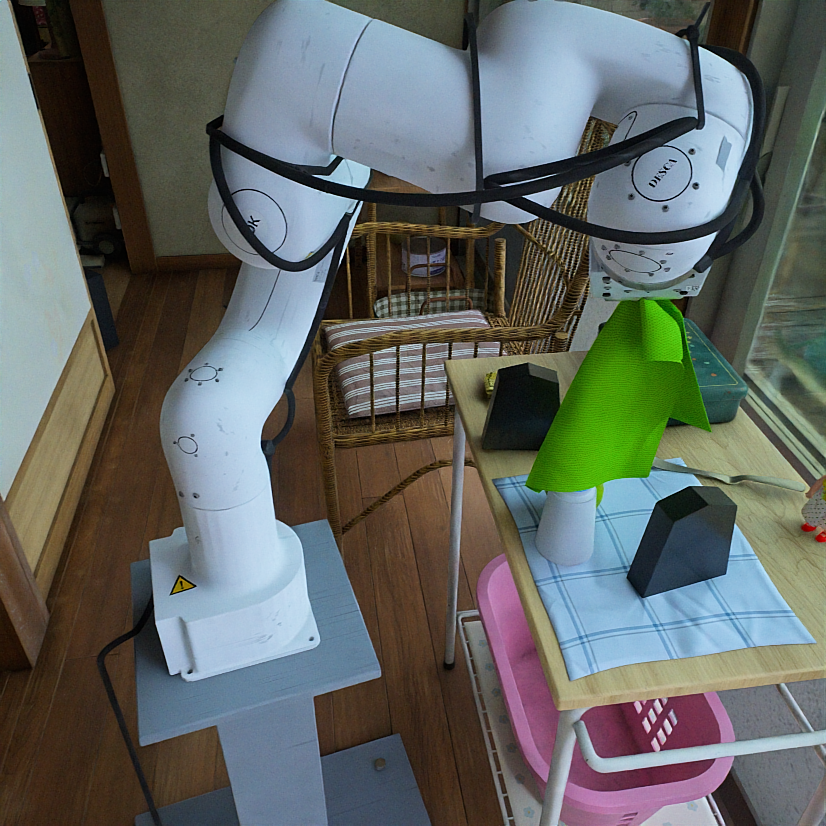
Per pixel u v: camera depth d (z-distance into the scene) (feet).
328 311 9.063
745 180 1.447
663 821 3.665
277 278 2.125
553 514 2.538
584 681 2.242
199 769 4.415
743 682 2.269
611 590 2.526
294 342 2.238
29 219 5.690
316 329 2.021
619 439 2.435
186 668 2.319
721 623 2.415
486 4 8.531
